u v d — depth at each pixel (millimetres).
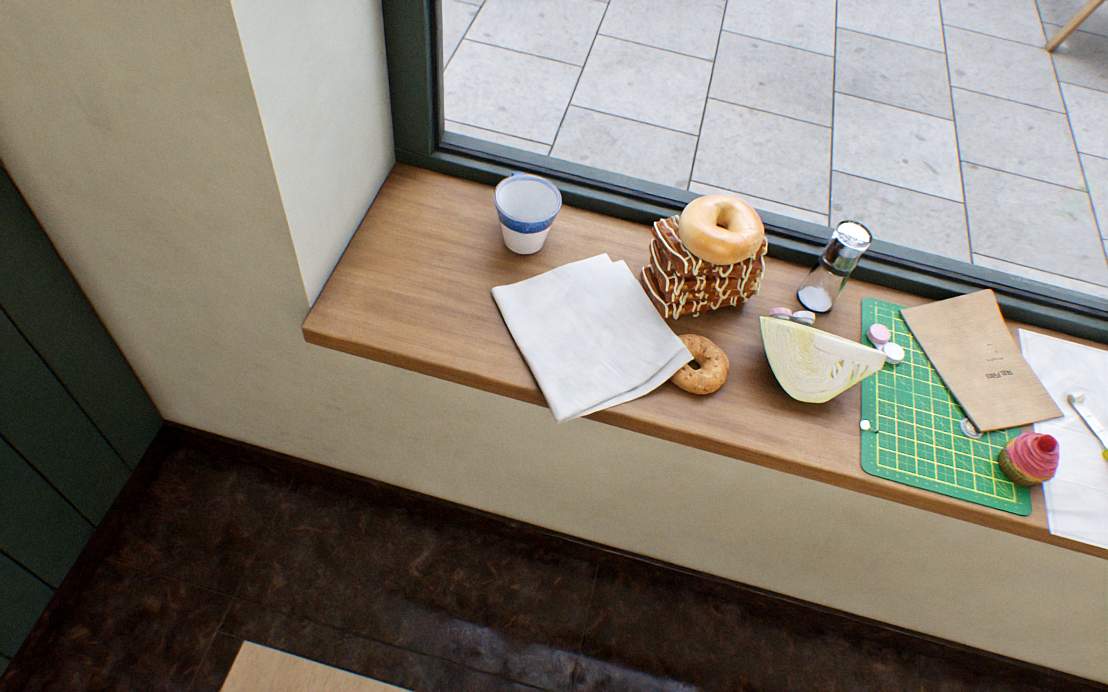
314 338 999
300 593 1347
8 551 1096
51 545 1188
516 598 1382
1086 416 1030
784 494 1080
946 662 1393
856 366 962
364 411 1199
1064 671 1323
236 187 847
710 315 1071
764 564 1279
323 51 849
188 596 1323
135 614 1297
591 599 1396
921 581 1187
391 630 1326
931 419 1003
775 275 1129
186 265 997
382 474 1378
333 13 848
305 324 991
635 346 1019
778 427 974
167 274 1026
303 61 809
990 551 1064
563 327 1026
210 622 1302
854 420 992
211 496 1433
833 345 960
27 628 1181
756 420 976
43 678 1225
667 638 1368
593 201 1155
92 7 694
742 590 1361
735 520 1179
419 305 1028
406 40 1010
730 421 971
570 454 1142
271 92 761
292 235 894
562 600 1388
